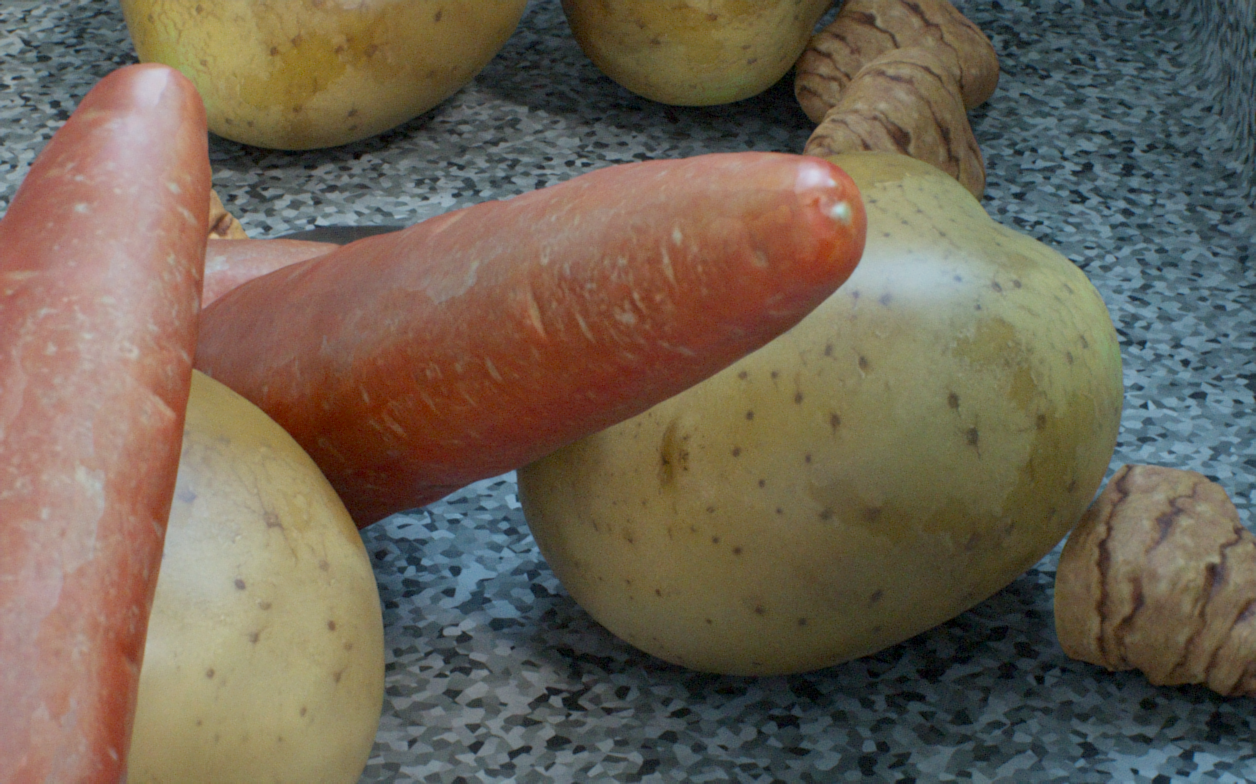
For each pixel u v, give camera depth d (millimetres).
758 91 535
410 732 373
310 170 526
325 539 327
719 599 357
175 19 502
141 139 298
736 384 355
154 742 303
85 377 281
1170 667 376
